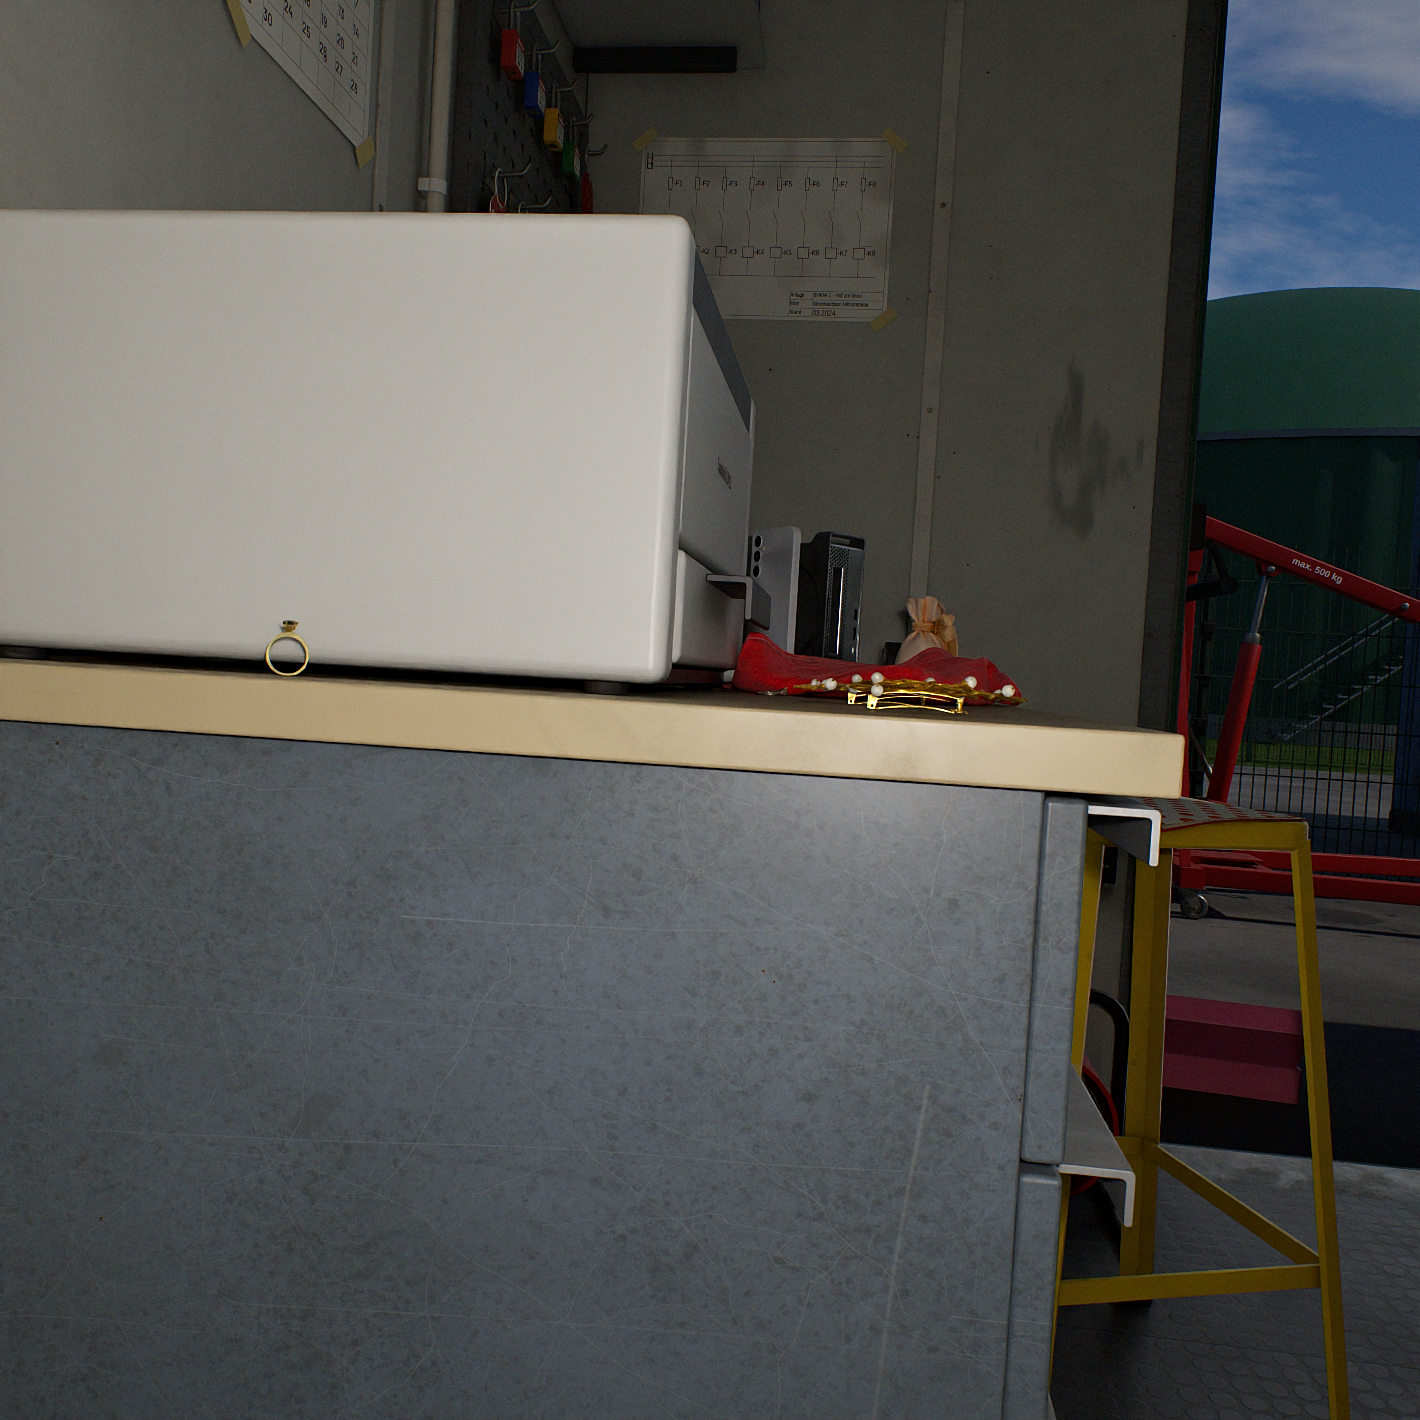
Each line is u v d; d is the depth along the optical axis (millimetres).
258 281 558
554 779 495
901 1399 484
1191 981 3226
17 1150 531
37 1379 533
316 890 510
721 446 698
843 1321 486
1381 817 8549
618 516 540
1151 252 1885
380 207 1192
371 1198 510
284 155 1005
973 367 1924
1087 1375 1331
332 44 1073
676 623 571
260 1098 516
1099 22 1886
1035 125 1902
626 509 539
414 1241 508
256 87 954
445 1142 506
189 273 563
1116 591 1905
